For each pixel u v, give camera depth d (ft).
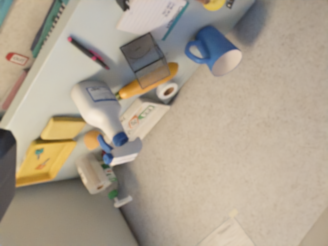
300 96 2.596
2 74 2.986
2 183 0.215
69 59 2.126
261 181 2.767
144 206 3.551
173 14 2.316
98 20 2.010
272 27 2.754
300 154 2.581
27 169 2.829
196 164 3.166
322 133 2.489
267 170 2.738
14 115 2.245
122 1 1.857
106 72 2.435
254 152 2.813
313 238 0.272
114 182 3.847
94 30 2.054
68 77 2.251
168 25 2.378
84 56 2.181
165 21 2.326
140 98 2.924
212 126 3.073
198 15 2.522
